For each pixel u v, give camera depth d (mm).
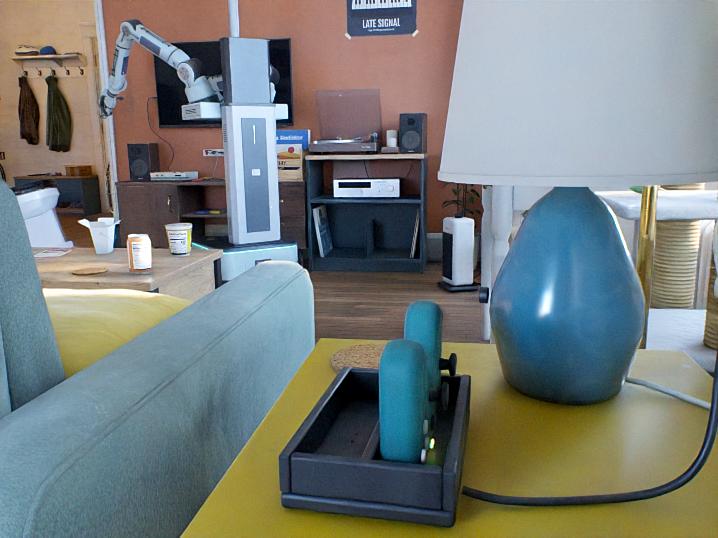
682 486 437
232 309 856
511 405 573
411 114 3980
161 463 583
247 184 3460
